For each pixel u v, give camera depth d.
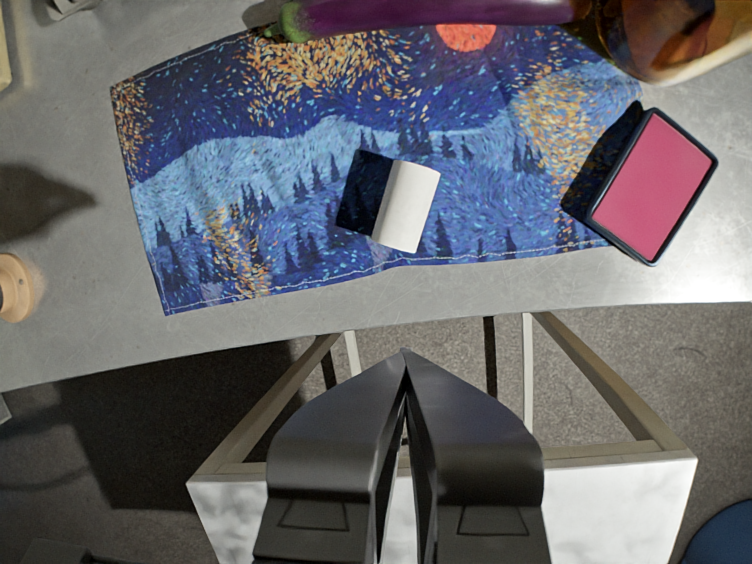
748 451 1.129
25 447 1.866
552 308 0.299
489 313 0.313
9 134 0.308
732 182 0.218
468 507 0.072
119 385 1.546
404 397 0.128
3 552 2.481
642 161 0.223
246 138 0.284
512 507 0.071
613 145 0.233
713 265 0.250
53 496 1.987
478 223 0.283
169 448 1.634
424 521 0.105
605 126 0.227
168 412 1.552
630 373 1.130
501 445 0.072
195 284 0.349
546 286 0.293
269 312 0.349
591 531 0.336
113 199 0.326
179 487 1.722
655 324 1.048
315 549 0.069
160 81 0.270
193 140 0.290
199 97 0.273
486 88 0.236
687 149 0.209
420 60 0.236
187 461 1.644
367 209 0.295
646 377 1.123
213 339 0.371
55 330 0.404
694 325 1.015
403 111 0.256
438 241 0.295
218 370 1.423
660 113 0.202
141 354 0.395
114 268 0.357
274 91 0.263
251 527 0.414
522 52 0.218
